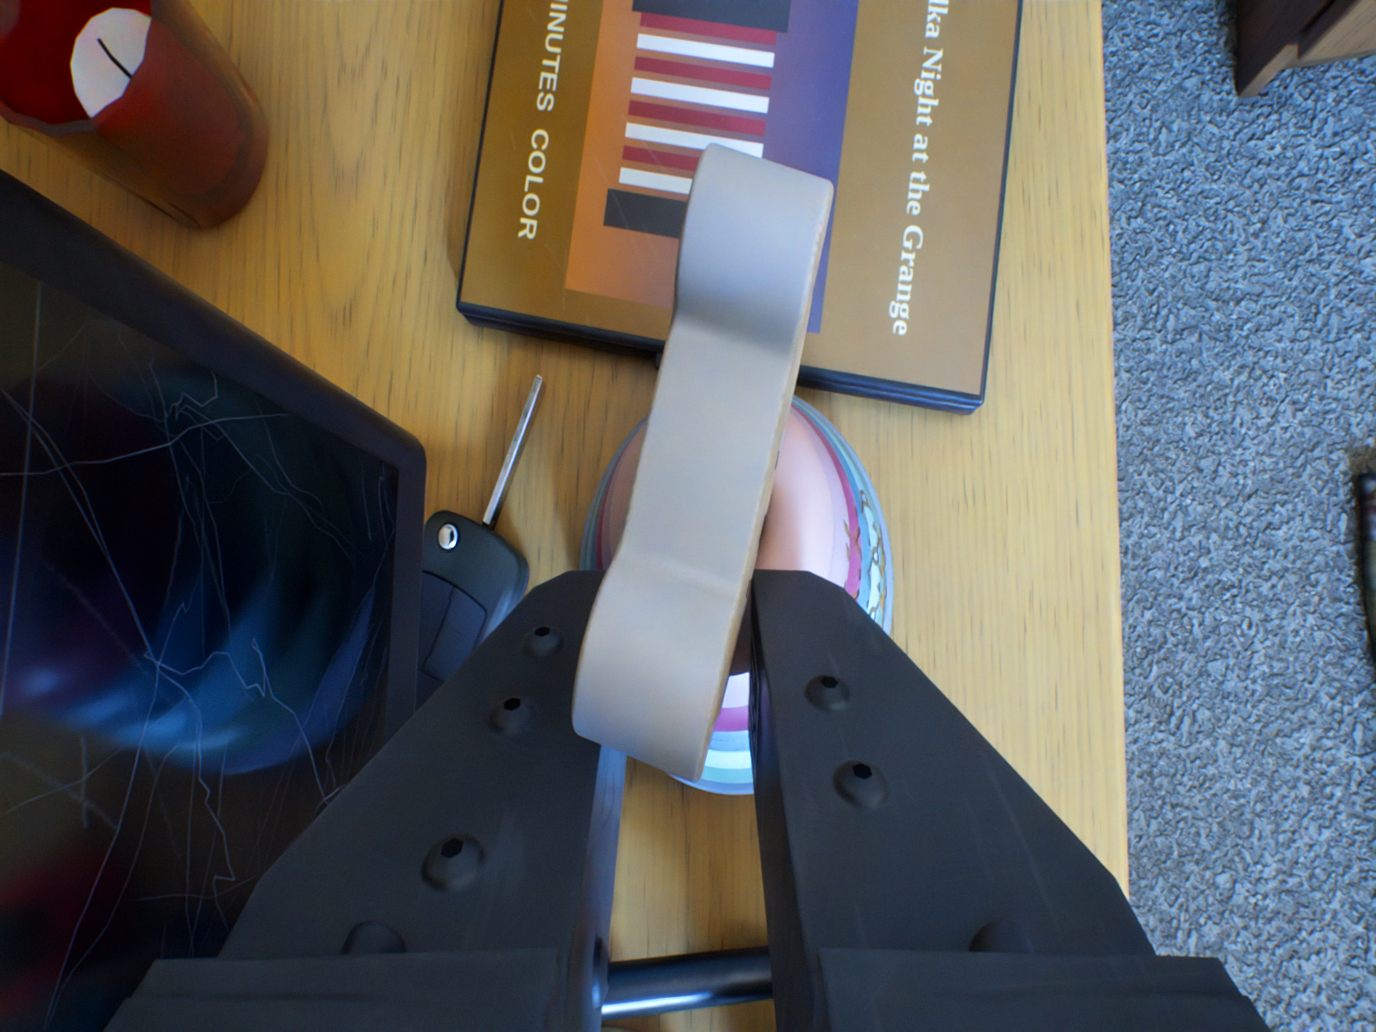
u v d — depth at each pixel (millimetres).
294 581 160
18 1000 103
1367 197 825
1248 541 803
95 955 113
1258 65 813
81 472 109
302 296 303
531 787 92
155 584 123
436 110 305
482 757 97
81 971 111
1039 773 267
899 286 271
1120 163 848
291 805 160
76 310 108
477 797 91
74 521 108
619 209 282
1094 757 266
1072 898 80
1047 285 281
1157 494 814
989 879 82
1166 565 807
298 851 85
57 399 105
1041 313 280
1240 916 773
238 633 143
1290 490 804
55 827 106
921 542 276
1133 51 857
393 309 300
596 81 286
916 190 274
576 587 130
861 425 282
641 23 287
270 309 303
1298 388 813
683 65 284
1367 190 825
